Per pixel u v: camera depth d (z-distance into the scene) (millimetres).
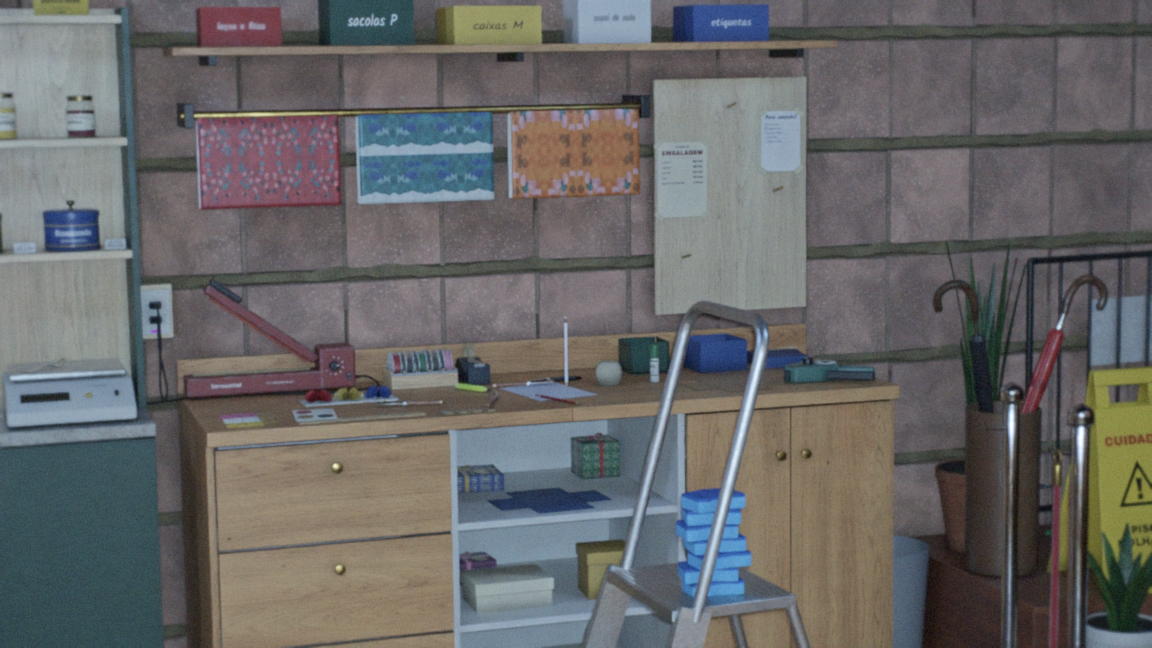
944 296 5935
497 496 5235
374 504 4827
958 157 5890
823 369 5277
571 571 5476
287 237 5310
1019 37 5917
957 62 5855
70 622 4808
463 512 5055
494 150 5454
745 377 5372
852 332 5854
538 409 4923
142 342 5007
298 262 5328
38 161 5063
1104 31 5986
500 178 5469
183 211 5221
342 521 4808
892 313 5888
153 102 5165
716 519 3539
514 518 4981
